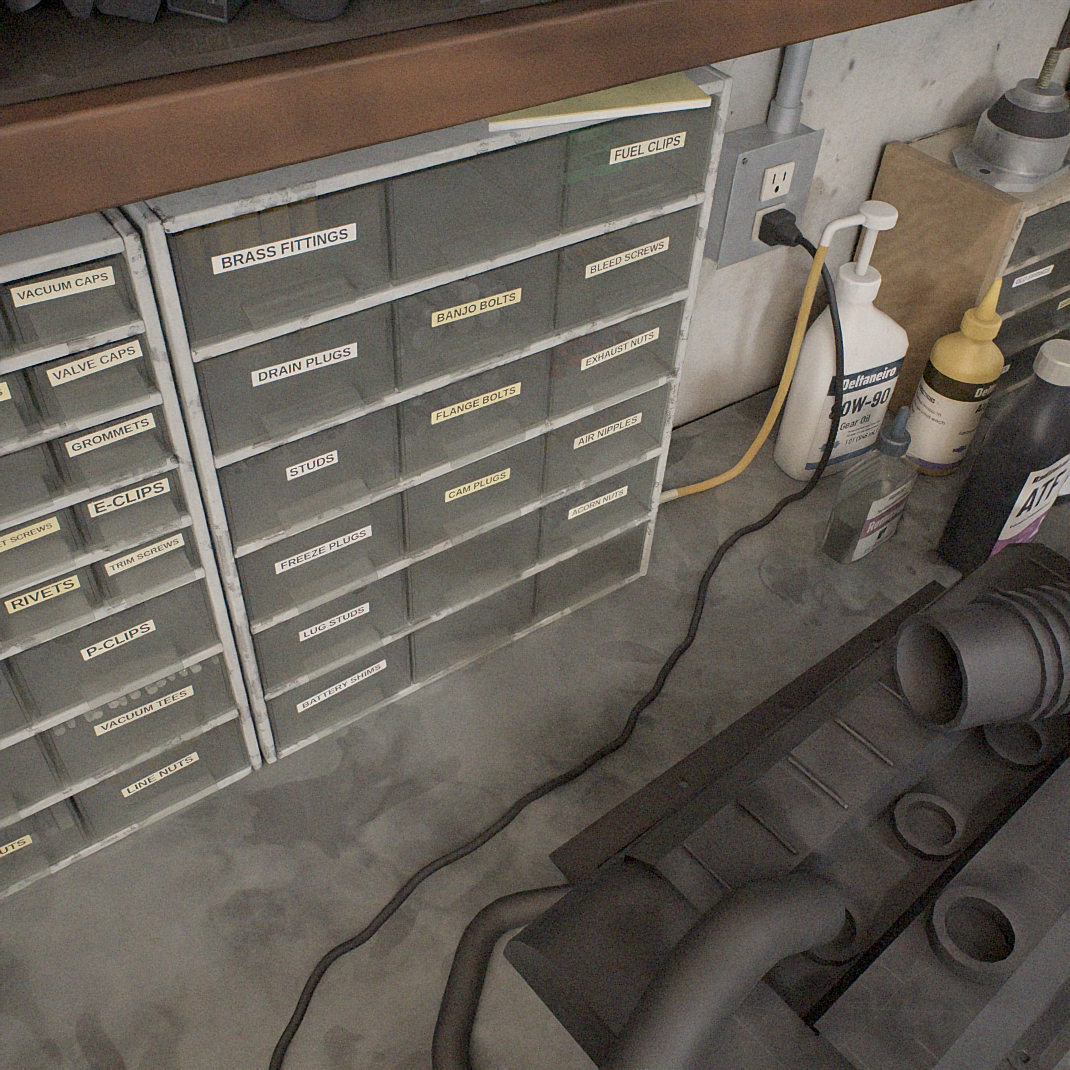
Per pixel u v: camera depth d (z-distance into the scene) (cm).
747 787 61.9
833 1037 51.9
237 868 76.0
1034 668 61.4
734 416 116.6
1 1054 66.4
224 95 39.9
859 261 94.4
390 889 75.5
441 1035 66.5
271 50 42.2
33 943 71.5
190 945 71.9
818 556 101.6
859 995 53.5
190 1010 68.9
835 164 104.8
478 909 74.7
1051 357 85.3
